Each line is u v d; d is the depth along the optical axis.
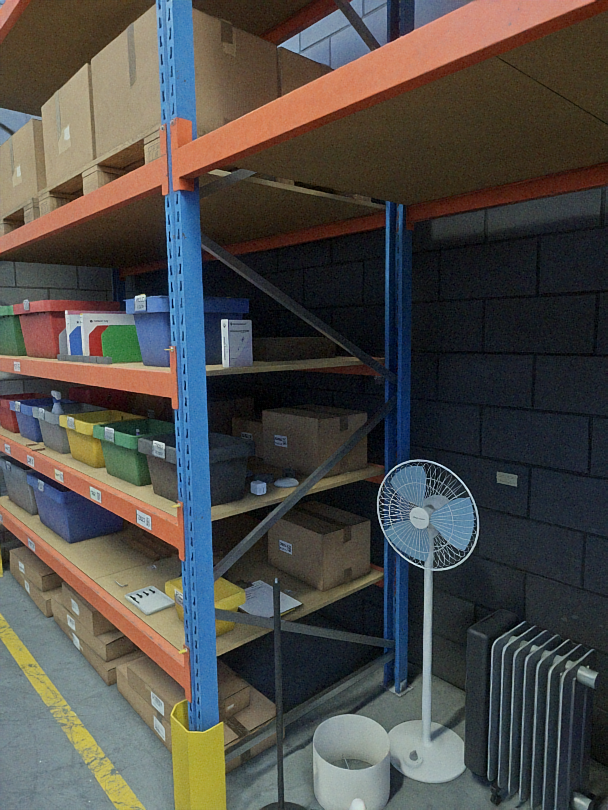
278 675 1.785
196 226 1.673
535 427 2.226
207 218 2.502
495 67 1.096
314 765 2.023
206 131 1.863
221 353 2.188
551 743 1.810
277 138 1.301
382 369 2.355
